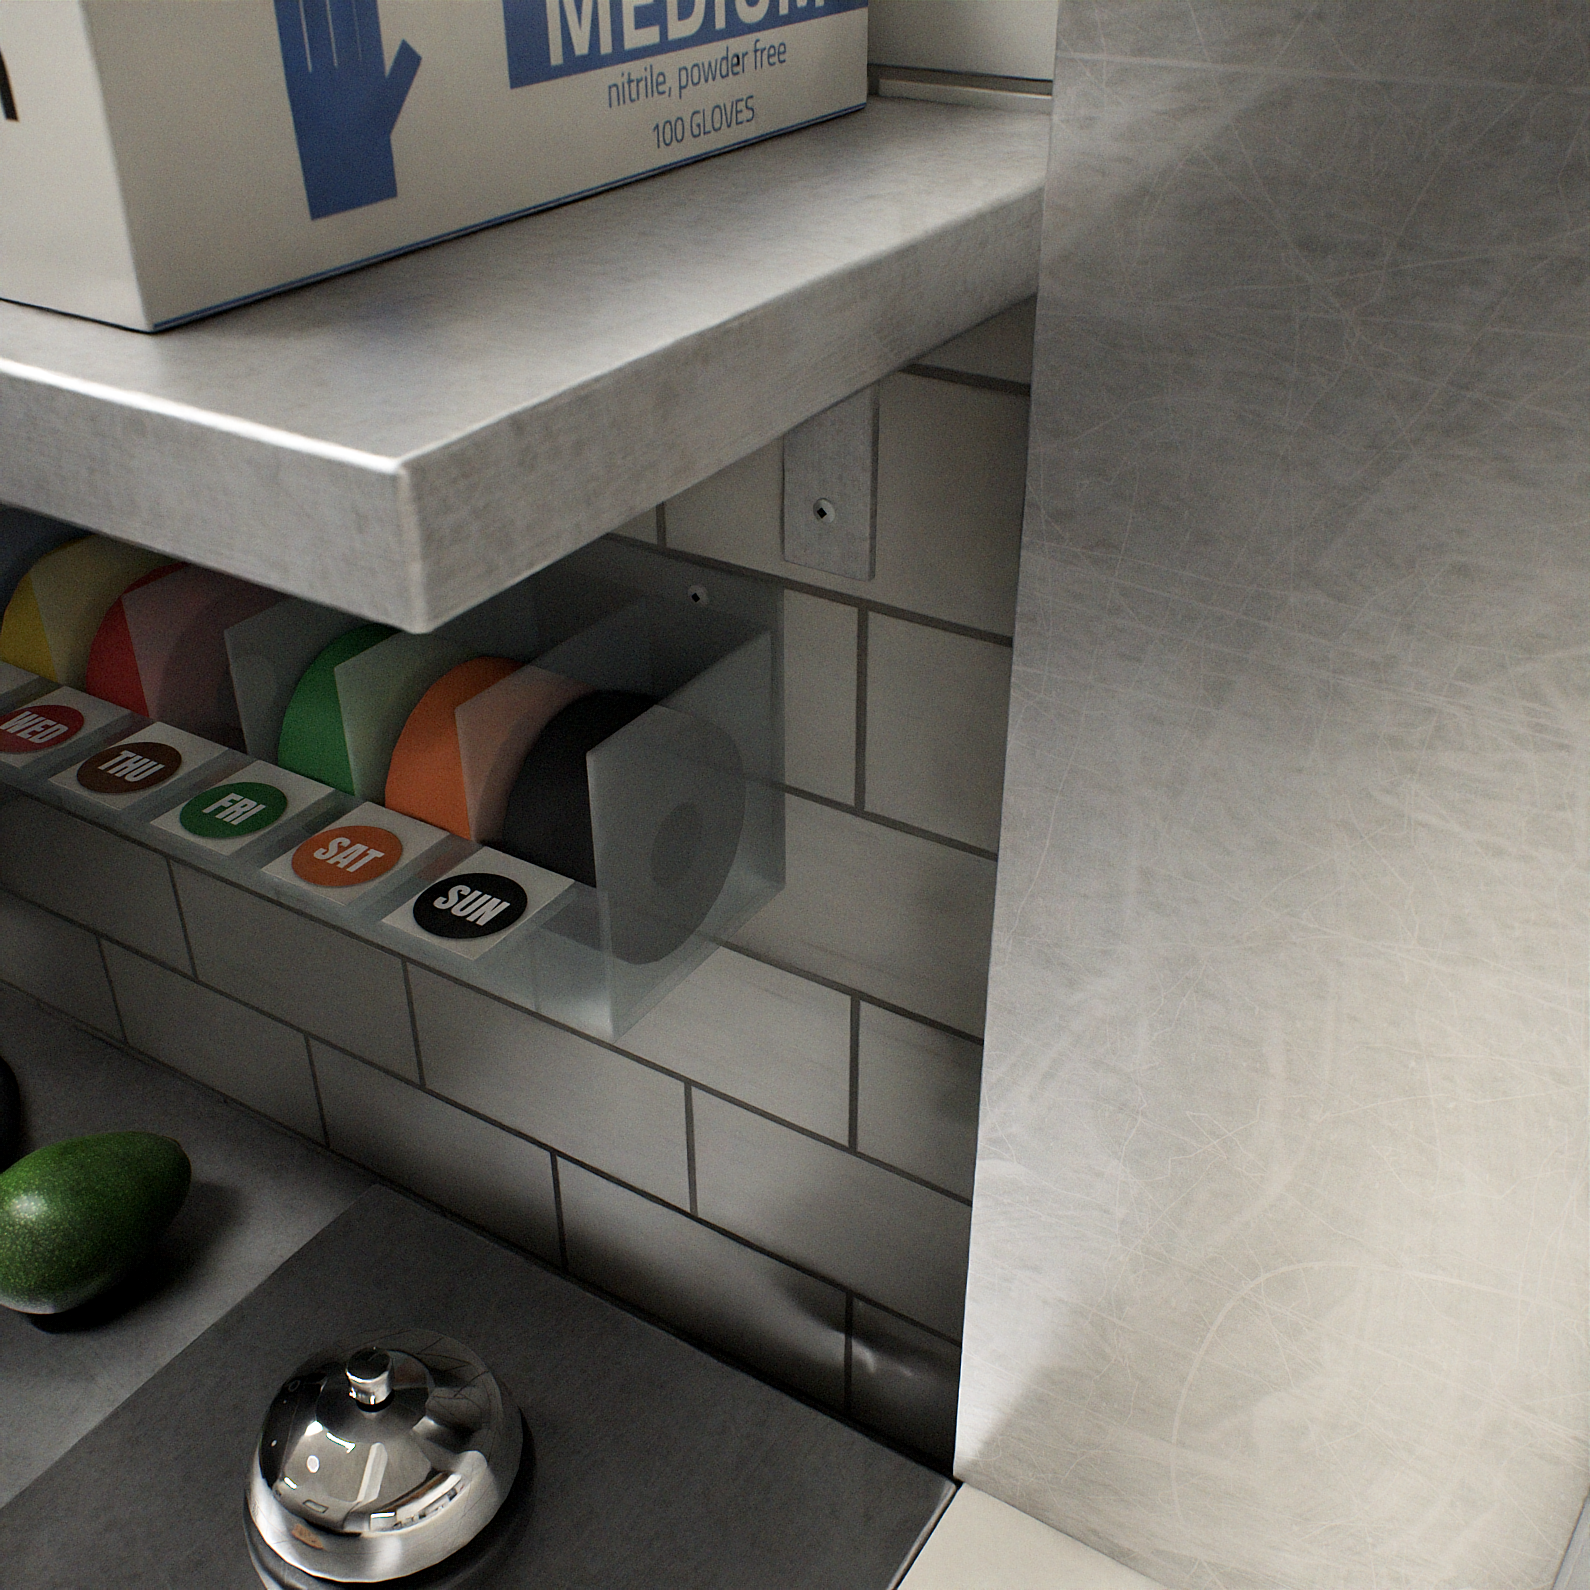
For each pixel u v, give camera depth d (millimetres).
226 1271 780
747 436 283
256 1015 826
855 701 534
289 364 249
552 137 325
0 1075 873
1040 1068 419
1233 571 331
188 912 816
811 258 299
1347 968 358
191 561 248
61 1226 727
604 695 537
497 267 294
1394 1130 370
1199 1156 404
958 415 467
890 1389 688
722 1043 645
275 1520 467
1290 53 283
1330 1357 411
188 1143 851
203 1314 759
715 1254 710
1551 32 262
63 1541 496
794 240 310
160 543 249
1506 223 277
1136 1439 462
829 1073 620
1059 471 341
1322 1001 365
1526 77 266
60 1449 699
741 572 535
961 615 497
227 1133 858
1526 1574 408
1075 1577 487
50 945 910
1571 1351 372
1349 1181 383
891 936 572
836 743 546
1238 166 296
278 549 235
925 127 399
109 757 552
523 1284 578
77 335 262
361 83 282
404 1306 570
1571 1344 371
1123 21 295
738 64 369
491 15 303
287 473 227
